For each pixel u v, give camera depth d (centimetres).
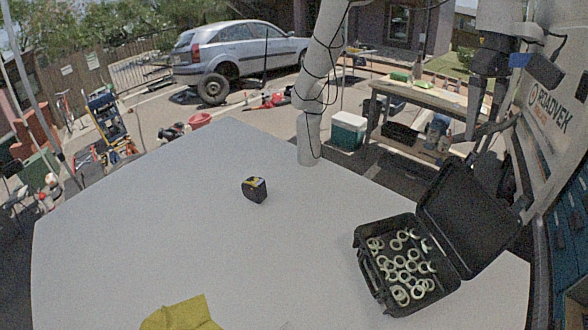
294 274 54.6
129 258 56.6
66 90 368.3
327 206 73.3
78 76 410.7
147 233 64.8
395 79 196.8
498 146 257.1
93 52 415.7
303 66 60.5
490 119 30.1
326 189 79.8
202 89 363.2
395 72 196.3
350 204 73.5
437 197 54.8
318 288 51.1
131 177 89.6
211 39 355.2
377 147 256.9
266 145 105.1
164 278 52.5
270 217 70.5
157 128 330.9
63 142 337.4
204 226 67.8
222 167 92.6
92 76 443.2
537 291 53.8
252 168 91.3
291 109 353.4
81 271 50.2
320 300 48.6
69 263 51.5
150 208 74.0
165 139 297.0
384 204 72.5
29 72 287.2
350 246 60.5
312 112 79.7
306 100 70.7
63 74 373.3
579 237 43.7
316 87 72.8
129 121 373.4
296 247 61.3
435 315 41.3
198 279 53.1
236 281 53.1
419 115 334.3
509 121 19.1
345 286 51.0
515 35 17.3
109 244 60.0
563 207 63.5
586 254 35.8
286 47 482.8
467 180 45.6
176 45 419.4
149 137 307.1
